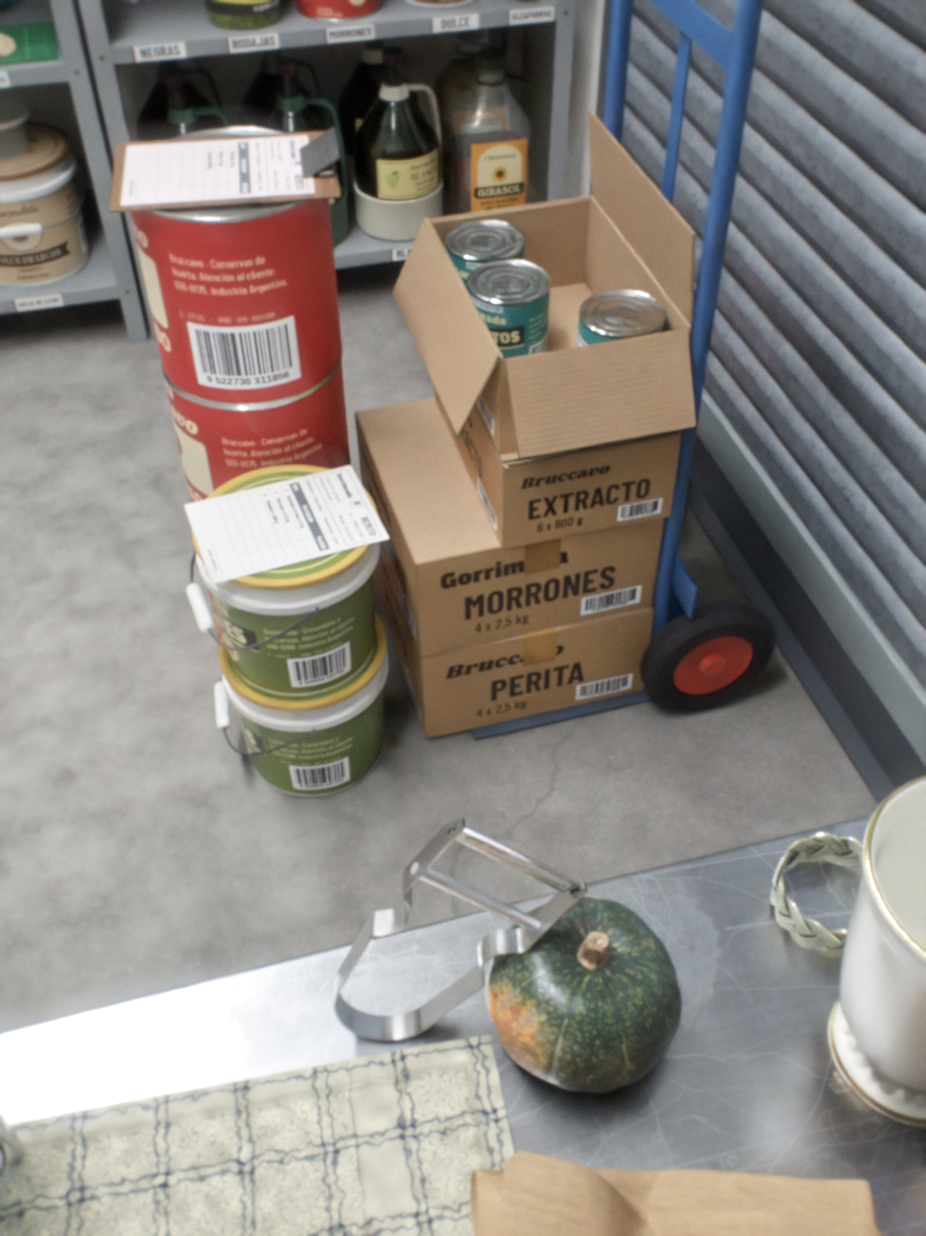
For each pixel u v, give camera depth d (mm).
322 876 1568
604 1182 412
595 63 2330
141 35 2114
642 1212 423
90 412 2292
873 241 1484
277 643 1432
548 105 2638
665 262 1376
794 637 1861
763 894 518
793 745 1724
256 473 1493
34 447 2214
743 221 1774
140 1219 421
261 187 1341
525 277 1453
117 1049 469
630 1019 430
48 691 1793
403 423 1682
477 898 434
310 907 1535
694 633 1630
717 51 1212
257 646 1391
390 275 2658
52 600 1930
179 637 1872
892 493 1528
